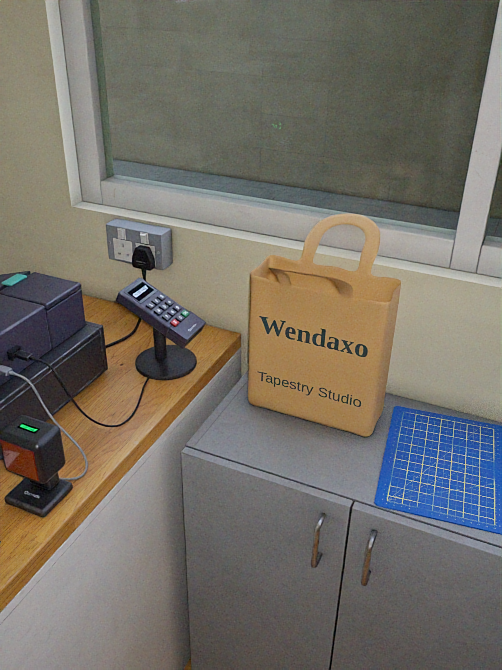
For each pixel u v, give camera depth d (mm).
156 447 1234
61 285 1238
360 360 1204
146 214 1510
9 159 1561
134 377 1341
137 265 1460
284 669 1423
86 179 1543
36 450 952
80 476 1081
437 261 1278
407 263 1296
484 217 1202
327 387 1264
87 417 1154
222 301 1491
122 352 1423
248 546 1283
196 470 1243
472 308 1250
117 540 1173
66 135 1476
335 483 1169
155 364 1361
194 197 1442
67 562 1034
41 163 1526
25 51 1402
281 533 1225
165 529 1358
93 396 1282
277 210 1374
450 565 1088
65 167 1502
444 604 1135
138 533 1245
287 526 1210
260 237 1400
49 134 1477
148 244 1447
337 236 1342
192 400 1340
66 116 1462
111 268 1585
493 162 1152
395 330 1341
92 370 1300
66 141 1481
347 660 1318
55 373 1097
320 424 1314
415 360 1354
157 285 1549
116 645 1267
